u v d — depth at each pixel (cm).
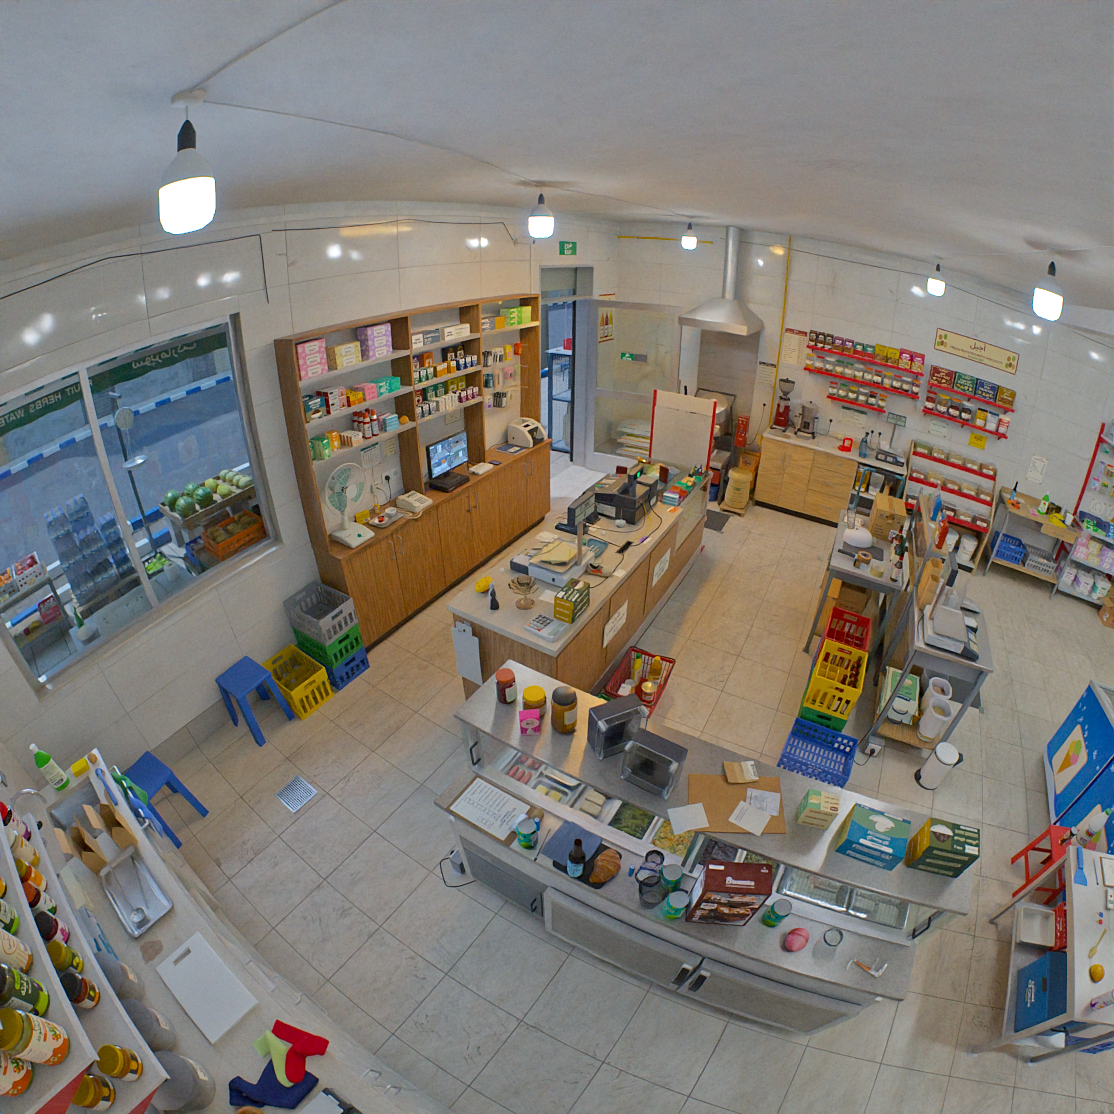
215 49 46.1
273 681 292.5
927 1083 108.1
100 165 74.9
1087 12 18.2
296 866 221.0
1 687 153.4
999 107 50.6
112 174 85.4
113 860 123.4
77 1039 38.8
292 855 226.3
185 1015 86.6
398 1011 163.0
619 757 159.0
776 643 383.2
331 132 115.4
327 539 320.4
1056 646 353.4
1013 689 317.1
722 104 99.4
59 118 43.2
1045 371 371.3
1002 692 316.0
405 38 61.4
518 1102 130.0
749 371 564.5
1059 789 211.2
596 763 157.0
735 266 489.6
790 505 555.6
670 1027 160.3
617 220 530.6
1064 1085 78.8
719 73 78.3
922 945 171.6
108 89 43.0
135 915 109.5
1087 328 254.6
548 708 176.9
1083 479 385.0
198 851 214.8
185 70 49.0
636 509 346.6
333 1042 109.0
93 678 206.5
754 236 486.9
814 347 496.1
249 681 280.0
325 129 111.0
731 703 332.7
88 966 65.9
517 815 172.3
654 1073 141.2
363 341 306.6
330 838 239.3
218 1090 69.5
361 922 200.1
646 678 354.7
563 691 163.9
